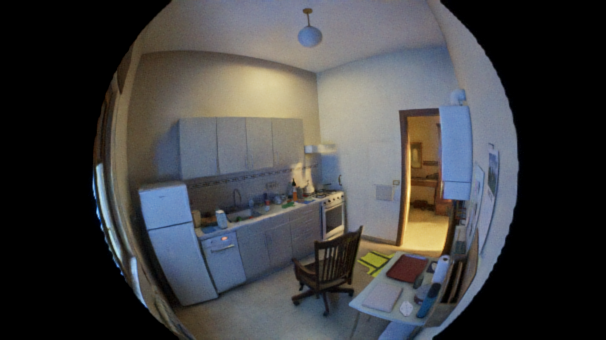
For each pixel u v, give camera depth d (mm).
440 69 2023
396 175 2845
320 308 1725
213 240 1840
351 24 1840
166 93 1835
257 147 2516
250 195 2823
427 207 4434
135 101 1503
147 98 1639
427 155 4377
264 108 2934
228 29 1729
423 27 1527
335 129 3583
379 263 2484
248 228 2172
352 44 2407
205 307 1554
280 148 2781
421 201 4417
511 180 143
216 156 2122
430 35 1664
